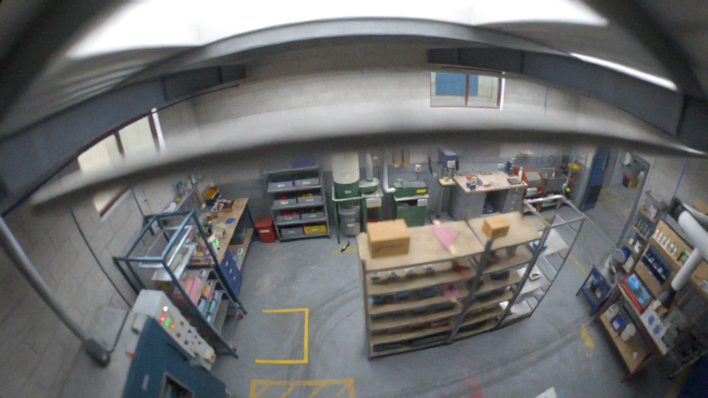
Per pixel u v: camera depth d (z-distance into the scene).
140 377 0.891
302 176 4.441
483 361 2.449
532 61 1.539
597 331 2.164
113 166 0.313
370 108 4.046
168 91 1.496
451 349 2.690
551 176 4.820
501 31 1.480
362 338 2.973
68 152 0.589
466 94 4.126
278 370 2.564
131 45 0.641
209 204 4.008
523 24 1.043
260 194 4.638
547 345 2.356
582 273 3.227
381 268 1.835
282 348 2.848
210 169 0.340
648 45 0.227
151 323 1.251
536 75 1.549
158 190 2.673
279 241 4.697
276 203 4.335
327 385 2.412
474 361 2.478
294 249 4.561
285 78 2.678
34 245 0.614
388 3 1.351
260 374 2.491
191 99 3.523
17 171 0.260
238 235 4.566
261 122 3.949
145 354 1.054
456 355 2.603
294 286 3.794
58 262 0.863
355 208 4.433
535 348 2.386
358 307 3.413
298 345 2.896
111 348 0.928
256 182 4.502
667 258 1.241
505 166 4.894
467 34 1.541
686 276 0.732
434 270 2.119
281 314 3.329
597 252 3.536
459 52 2.676
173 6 0.874
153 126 2.630
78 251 1.159
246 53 2.449
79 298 1.028
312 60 3.536
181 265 2.180
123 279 1.767
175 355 1.395
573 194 4.967
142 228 2.146
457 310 2.384
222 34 1.319
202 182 3.955
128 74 1.234
